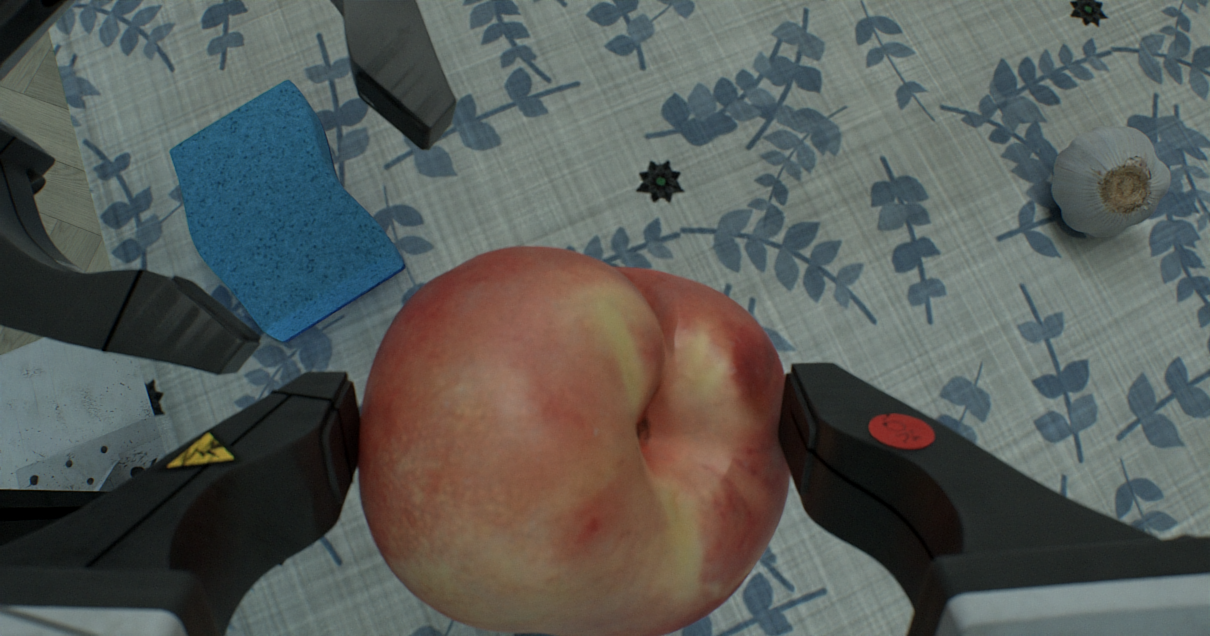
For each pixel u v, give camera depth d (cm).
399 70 15.6
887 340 34.8
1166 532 32.9
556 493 12.7
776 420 15.6
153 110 36.9
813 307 35.1
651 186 36.3
